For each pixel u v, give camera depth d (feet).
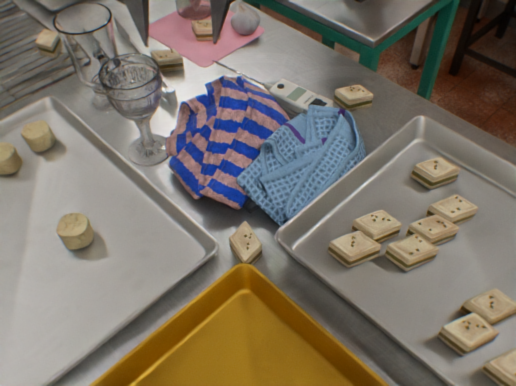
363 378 1.609
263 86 2.663
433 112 2.514
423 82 3.868
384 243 2.016
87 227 1.981
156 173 2.279
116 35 2.985
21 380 1.687
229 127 2.117
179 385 1.669
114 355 1.741
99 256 1.995
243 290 1.886
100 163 2.318
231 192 2.070
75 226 1.969
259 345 1.753
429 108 2.534
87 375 1.698
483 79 7.063
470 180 2.221
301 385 1.663
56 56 2.735
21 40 2.871
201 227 2.012
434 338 1.760
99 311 1.844
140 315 1.835
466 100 6.782
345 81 2.680
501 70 6.525
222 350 1.743
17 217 2.125
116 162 2.293
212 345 1.755
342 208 2.132
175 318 1.707
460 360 1.709
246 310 1.838
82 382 1.683
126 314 1.834
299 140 2.172
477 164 2.232
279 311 1.800
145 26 1.494
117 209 2.145
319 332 1.683
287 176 2.091
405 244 1.901
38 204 2.168
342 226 2.072
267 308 1.839
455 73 7.068
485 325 1.692
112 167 2.301
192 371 1.698
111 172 2.281
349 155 2.122
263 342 1.760
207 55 2.839
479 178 2.228
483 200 2.149
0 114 2.550
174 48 2.886
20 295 1.890
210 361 1.719
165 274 1.939
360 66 2.762
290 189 2.060
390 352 1.735
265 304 1.845
